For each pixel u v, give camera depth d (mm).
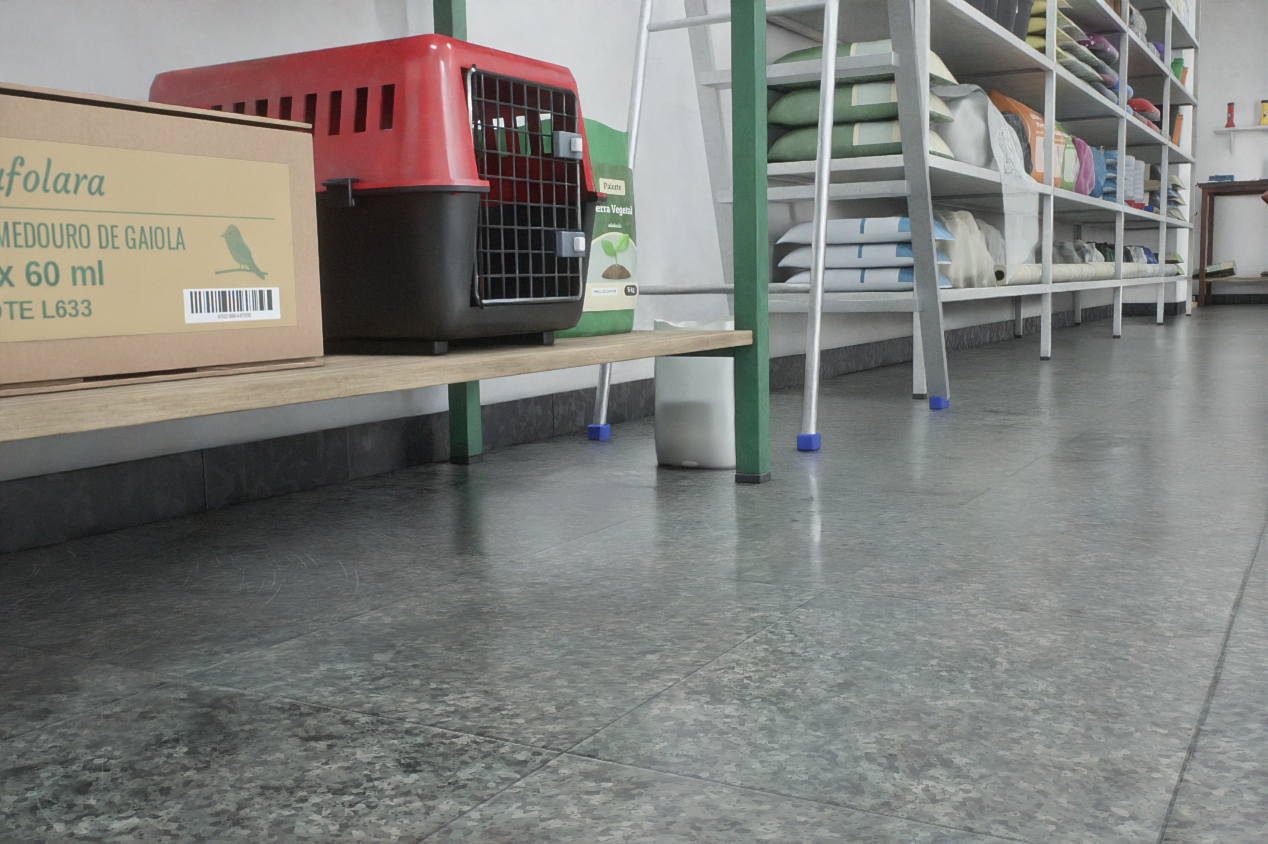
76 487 1369
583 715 781
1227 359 3712
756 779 676
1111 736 728
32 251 826
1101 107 4679
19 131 815
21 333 821
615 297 1559
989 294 3162
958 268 3149
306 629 991
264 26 1592
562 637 954
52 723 787
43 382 844
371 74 1160
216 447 1540
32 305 827
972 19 2943
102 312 874
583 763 703
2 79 1288
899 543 1262
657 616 1007
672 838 607
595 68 2284
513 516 1452
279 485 1630
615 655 905
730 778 678
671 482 1672
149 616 1040
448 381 1078
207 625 1009
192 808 653
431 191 1123
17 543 1310
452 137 1136
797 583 1106
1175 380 3047
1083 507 1434
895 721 759
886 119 2759
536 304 1273
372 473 1785
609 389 2350
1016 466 1748
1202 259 8873
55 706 819
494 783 678
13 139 811
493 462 1893
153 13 1445
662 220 2529
